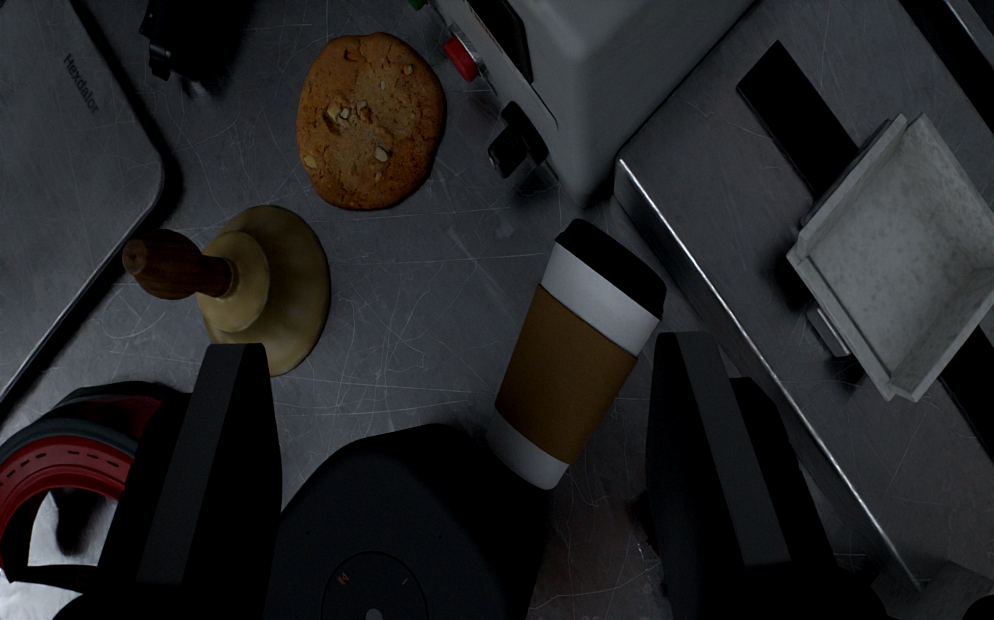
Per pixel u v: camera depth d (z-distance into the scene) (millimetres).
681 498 104
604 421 498
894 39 430
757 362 426
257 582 104
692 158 431
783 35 433
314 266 504
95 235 505
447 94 518
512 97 449
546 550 494
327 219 516
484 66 463
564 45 274
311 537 351
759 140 430
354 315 510
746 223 427
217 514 88
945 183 371
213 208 520
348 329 510
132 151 508
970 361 411
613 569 491
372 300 510
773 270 425
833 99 429
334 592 348
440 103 510
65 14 518
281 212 511
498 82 461
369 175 506
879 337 385
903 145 382
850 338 383
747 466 95
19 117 515
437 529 348
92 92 512
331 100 510
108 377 516
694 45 394
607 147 406
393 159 505
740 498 91
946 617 367
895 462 414
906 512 411
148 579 80
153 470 97
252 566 102
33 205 509
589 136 361
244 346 109
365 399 506
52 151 511
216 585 86
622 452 496
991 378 410
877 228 389
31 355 502
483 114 515
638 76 347
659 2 288
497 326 505
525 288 506
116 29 534
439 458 380
